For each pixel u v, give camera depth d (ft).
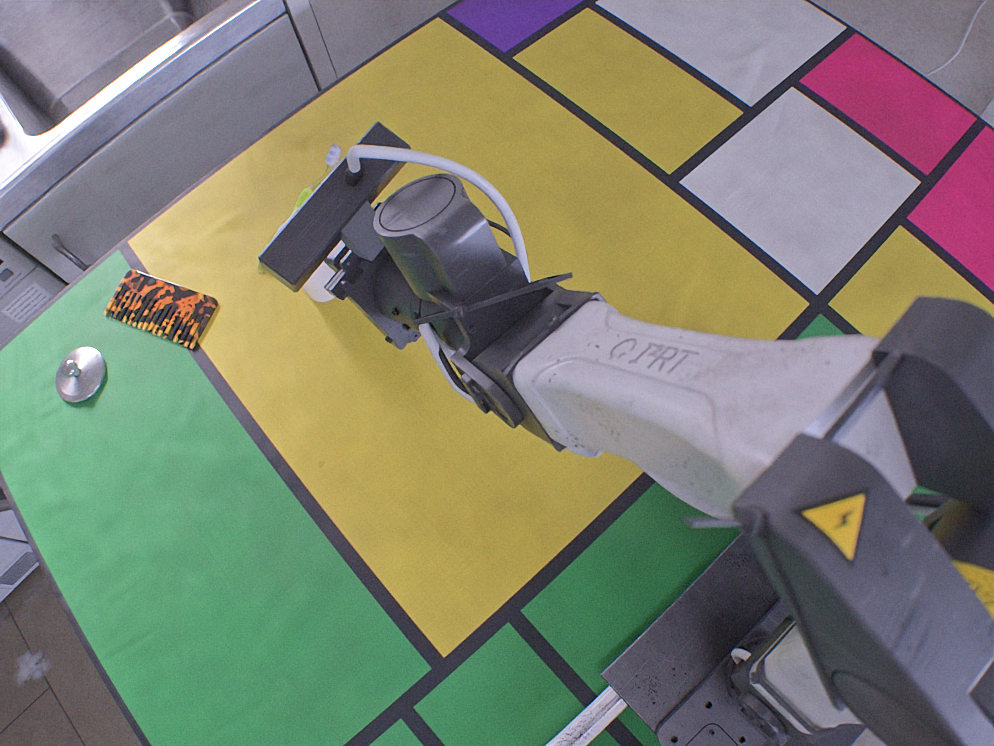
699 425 0.655
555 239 2.253
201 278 2.320
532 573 1.864
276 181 2.450
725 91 2.440
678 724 1.579
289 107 3.525
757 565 1.735
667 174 2.316
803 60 2.477
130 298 2.303
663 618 1.709
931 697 0.438
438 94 2.539
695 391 0.696
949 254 2.116
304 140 2.512
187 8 4.098
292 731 1.751
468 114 2.488
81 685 4.572
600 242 2.235
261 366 2.171
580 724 1.646
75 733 4.437
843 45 2.498
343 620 1.856
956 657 0.445
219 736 1.756
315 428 2.076
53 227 2.930
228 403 2.132
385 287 1.464
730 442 0.595
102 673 1.840
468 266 1.143
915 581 0.454
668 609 1.716
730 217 2.232
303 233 1.297
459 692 1.761
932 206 2.190
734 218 2.229
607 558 1.861
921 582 0.454
